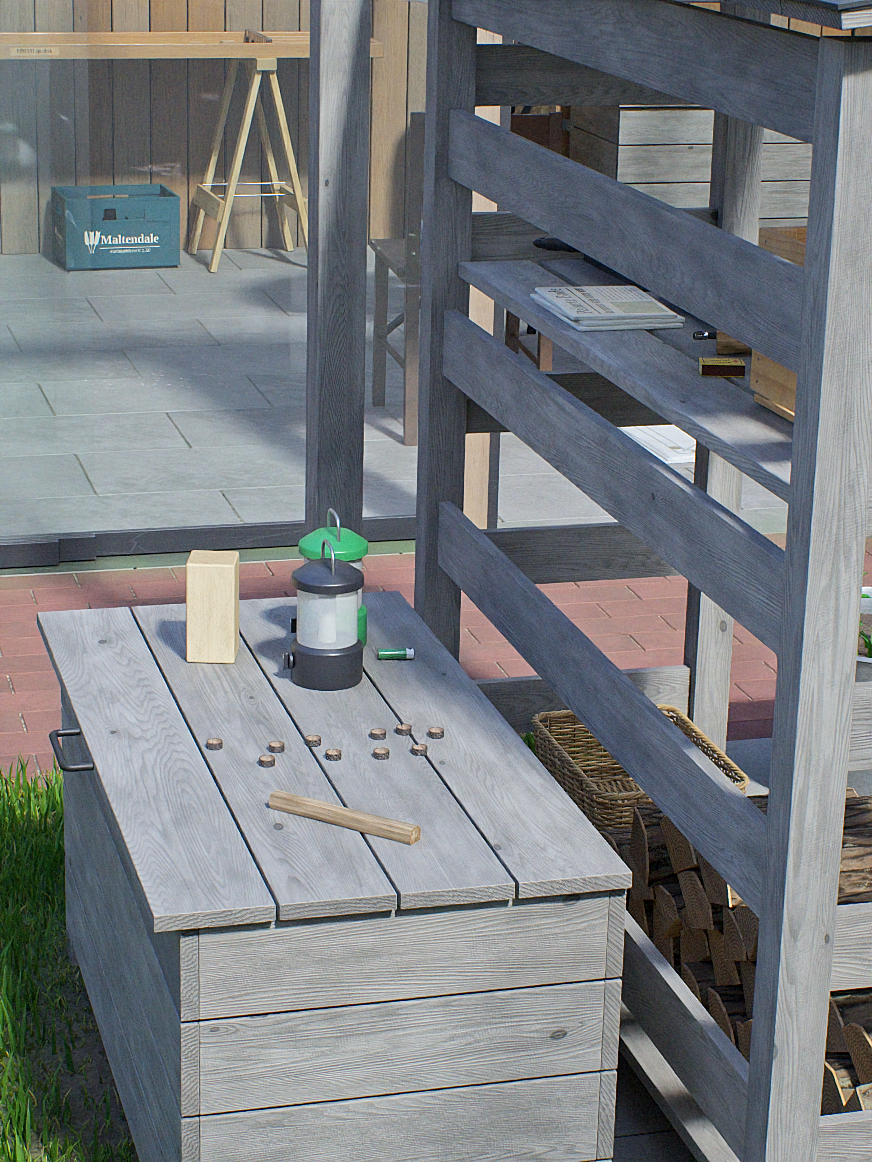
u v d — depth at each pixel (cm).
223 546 567.4
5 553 549.7
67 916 371.8
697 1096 295.4
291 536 570.9
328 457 410.2
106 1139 323.7
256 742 314.1
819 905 262.8
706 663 412.2
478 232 382.5
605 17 305.1
